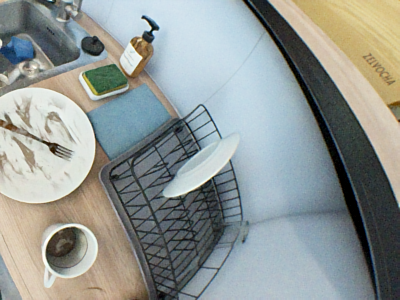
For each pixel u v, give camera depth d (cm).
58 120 39.9
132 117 39.0
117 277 25.6
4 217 33.3
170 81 37.4
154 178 32.5
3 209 34.0
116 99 41.3
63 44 55.9
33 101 41.5
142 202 30.9
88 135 36.4
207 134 29.4
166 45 33.7
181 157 31.0
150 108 39.4
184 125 33.8
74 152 36.3
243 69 12.9
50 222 32.2
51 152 36.5
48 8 59.0
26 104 41.6
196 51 25.5
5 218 33.2
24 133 37.1
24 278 28.1
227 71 18.3
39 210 33.3
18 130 37.5
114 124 38.7
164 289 19.2
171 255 24.4
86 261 22.0
